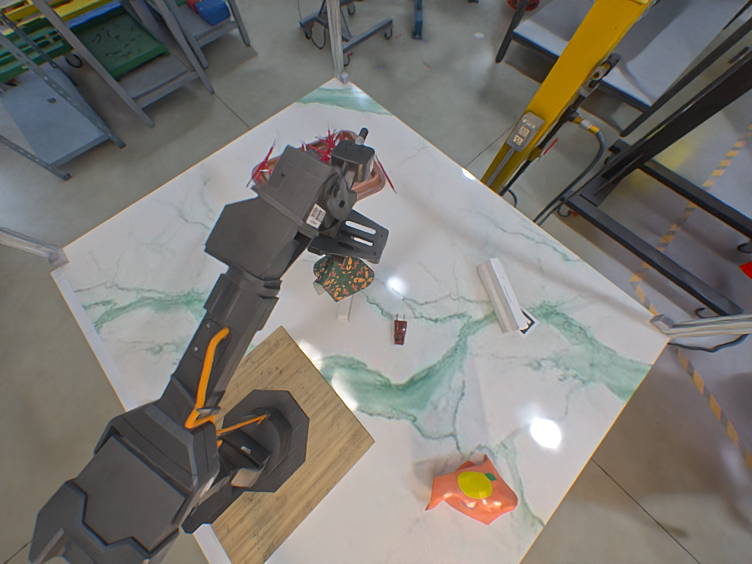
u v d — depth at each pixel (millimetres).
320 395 626
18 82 2082
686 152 1809
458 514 556
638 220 1633
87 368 1359
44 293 1496
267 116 1944
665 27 1897
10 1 2449
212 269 746
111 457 216
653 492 1170
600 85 1760
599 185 1532
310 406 618
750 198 1682
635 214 1647
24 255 1577
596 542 1114
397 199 821
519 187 1720
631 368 651
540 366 654
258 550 530
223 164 870
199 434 215
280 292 722
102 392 1321
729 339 1390
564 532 1125
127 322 696
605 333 680
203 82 1924
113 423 219
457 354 664
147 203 821
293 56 2167
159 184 1745
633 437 1242
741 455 1215
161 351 671
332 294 500
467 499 508
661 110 1942
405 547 538
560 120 909
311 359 662
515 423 612
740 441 1234
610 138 1855
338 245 326
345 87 989
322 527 550
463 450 595
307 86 2048
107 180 1758
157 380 648
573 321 691
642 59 1784
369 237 312
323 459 582
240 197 826
